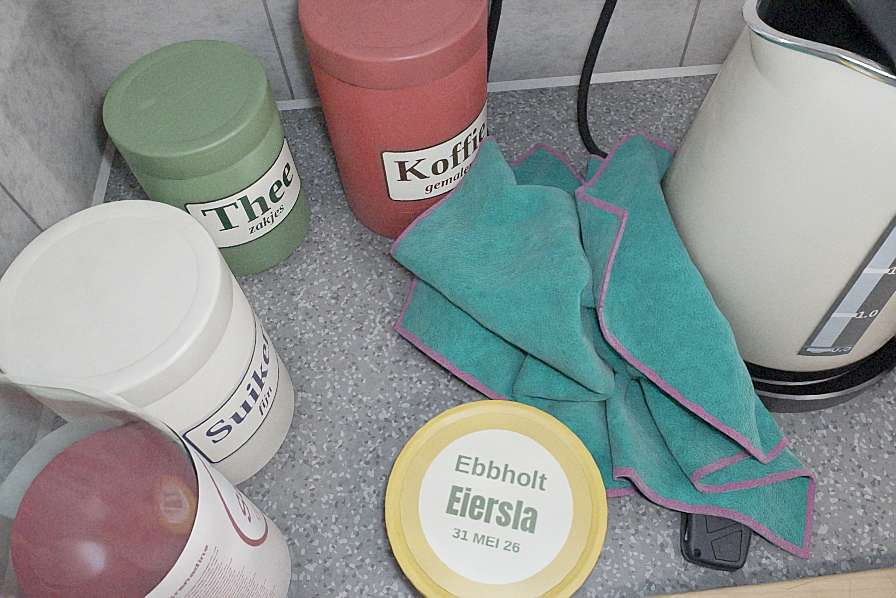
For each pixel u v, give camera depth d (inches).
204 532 9.41
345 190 18.47
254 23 18.86
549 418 14.14
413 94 14.19
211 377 12.05
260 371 13.77
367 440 15.82
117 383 10.76
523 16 19.31
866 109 9.87
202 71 15.54
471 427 14.16
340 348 17.05
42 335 11.30
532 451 13.85
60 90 18.32
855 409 15.66
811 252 12.07
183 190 15.19
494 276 15.03
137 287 11.69
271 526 13.14
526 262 14.75
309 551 14.62
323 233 18.85
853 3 9.88
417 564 12.86
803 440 15.35
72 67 19.03
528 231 15.47
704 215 13.42
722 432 14.77
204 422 12.67
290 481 15.41
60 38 18.51
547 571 12.68
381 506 15.04
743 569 14.05
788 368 14.79
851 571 13.92
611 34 20.04
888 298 12.66
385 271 18.14
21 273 11.93
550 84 21.31
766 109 11.08
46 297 11.67
